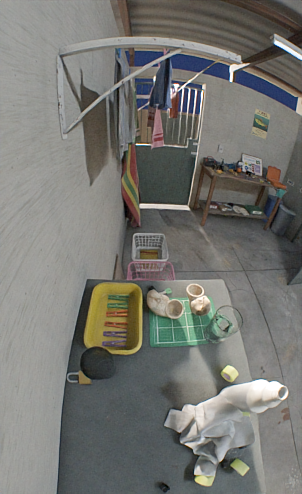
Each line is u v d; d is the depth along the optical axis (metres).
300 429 0.431
